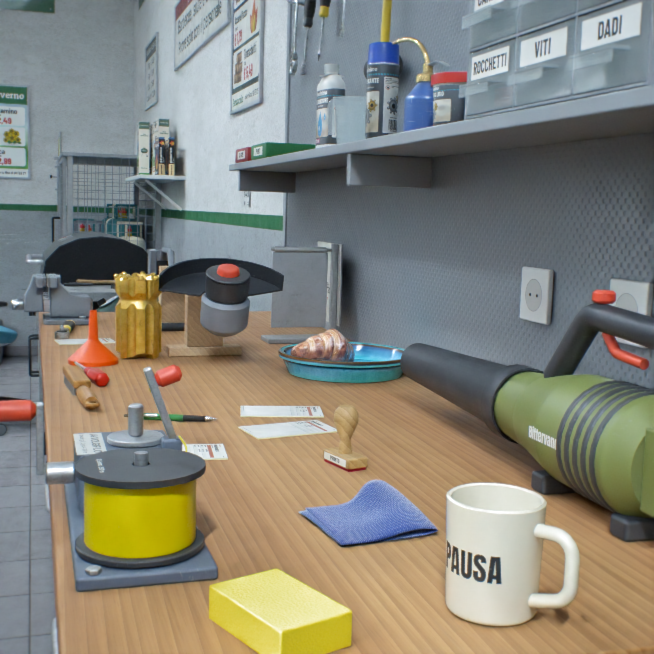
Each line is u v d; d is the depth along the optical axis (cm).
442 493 108.9
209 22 424.8
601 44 98.3
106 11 735.3
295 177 278.1
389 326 207.9
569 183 137.9
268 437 132.4
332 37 251.5
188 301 201.7
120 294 197.3
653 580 84.6
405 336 199.1
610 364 128.5
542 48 109.6
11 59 719.3
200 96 455.2
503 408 117.4
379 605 77.5
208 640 70.3
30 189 735.0
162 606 76.1
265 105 329.4
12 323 743.4
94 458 86.3
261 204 336.4
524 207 150.6
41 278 246.7
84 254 417.5
